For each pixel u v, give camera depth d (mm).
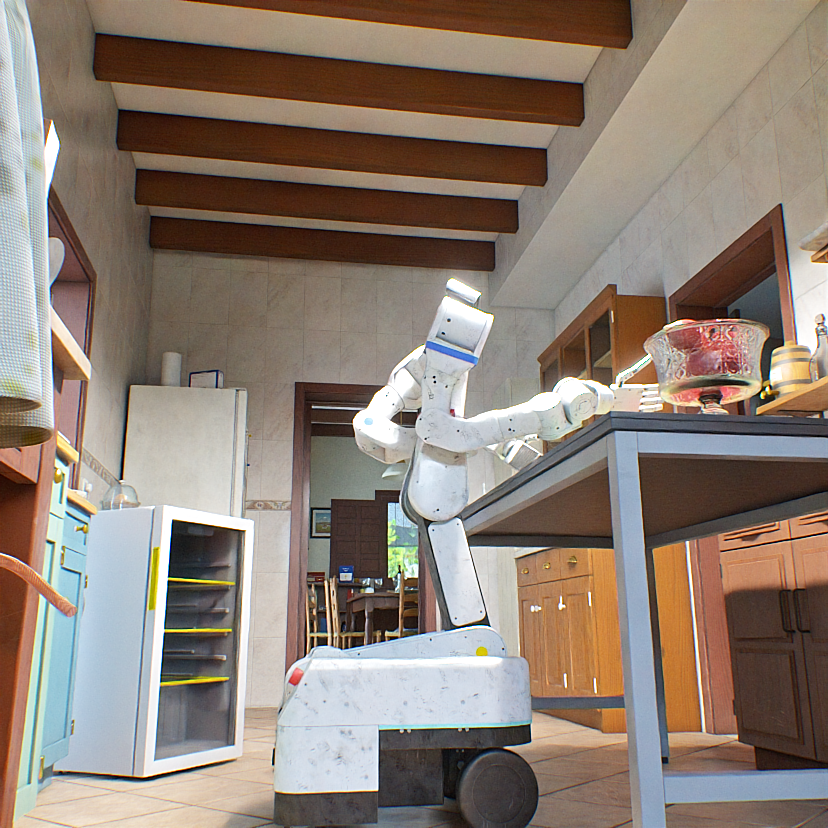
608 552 3941
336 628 7445
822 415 3041
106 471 4385
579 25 3613
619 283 4923
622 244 4904
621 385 2093
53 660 2411
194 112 4469
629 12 3670
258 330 5705
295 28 3857
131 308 4946
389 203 5209
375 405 2472
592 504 2268
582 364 5018
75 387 3768
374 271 5944
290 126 4577
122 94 4324
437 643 2058
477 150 4728
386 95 4051
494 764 1870
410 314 5911
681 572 3975
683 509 2360
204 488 4781
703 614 3833
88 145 3802
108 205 4252
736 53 3438
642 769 1301
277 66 3993
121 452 4772
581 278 5555
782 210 3340
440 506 2126
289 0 3419
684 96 3708
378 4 3478
